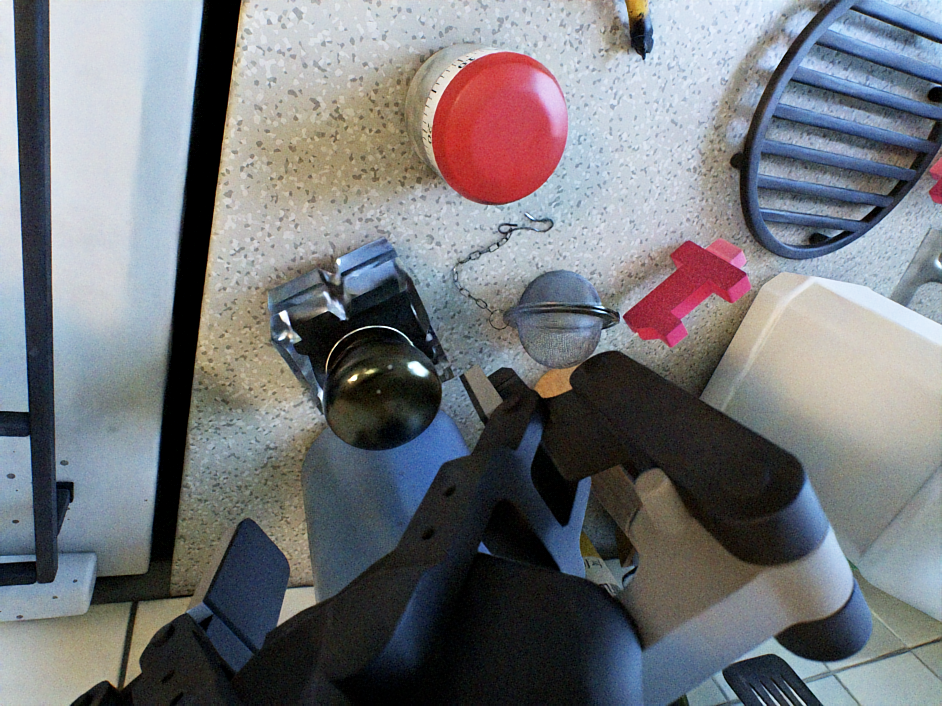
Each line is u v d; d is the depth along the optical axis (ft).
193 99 0.771
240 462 1.091
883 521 1.060
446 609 0.229
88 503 1.048
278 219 0.866
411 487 0.916
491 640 0.210
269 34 0.731
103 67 0.707
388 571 0.250
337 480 0.978
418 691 0.205
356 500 0.919
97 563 1.132
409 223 0.945
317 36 0.751
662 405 0.274
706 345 1.395
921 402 1.014
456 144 0.700
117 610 1.147
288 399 1.051
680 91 0.986
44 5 0.566
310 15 0.735
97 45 0.693
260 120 0.782
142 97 0.738
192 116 0.797
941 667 1.855
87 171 0.762
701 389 1.488
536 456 0.363
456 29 0.806
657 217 1.122
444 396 1.182
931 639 1.977
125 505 1.079
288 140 0.809
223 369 0.971
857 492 1.107
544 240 1.058
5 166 0.726
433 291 1.034
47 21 0.581
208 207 3.457
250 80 0.752
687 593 0.204
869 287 1.509
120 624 1.125
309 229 0.891
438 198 0.939
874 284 1.510
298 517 1.226
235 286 0.899
